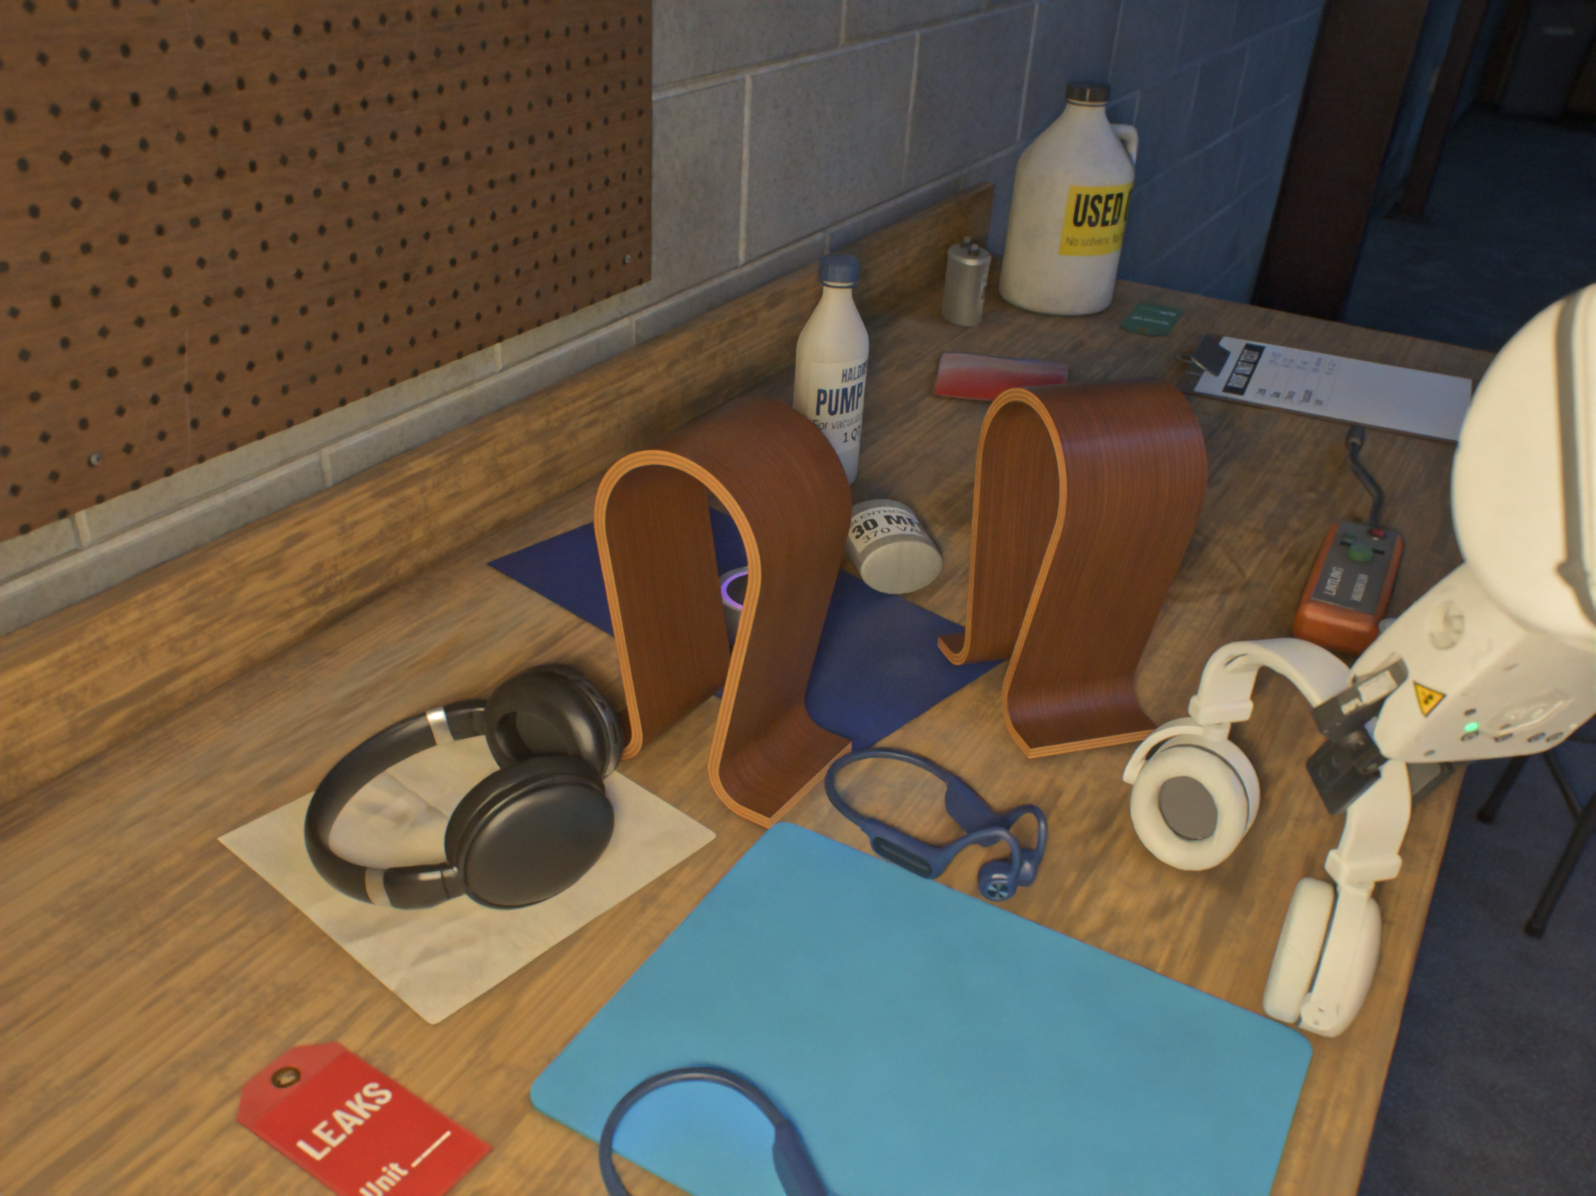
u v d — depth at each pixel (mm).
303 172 947
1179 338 1777
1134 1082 734
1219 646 1127
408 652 1052
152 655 938
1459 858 2340
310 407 1014
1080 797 945
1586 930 2209
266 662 1030
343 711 982
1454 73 5733
